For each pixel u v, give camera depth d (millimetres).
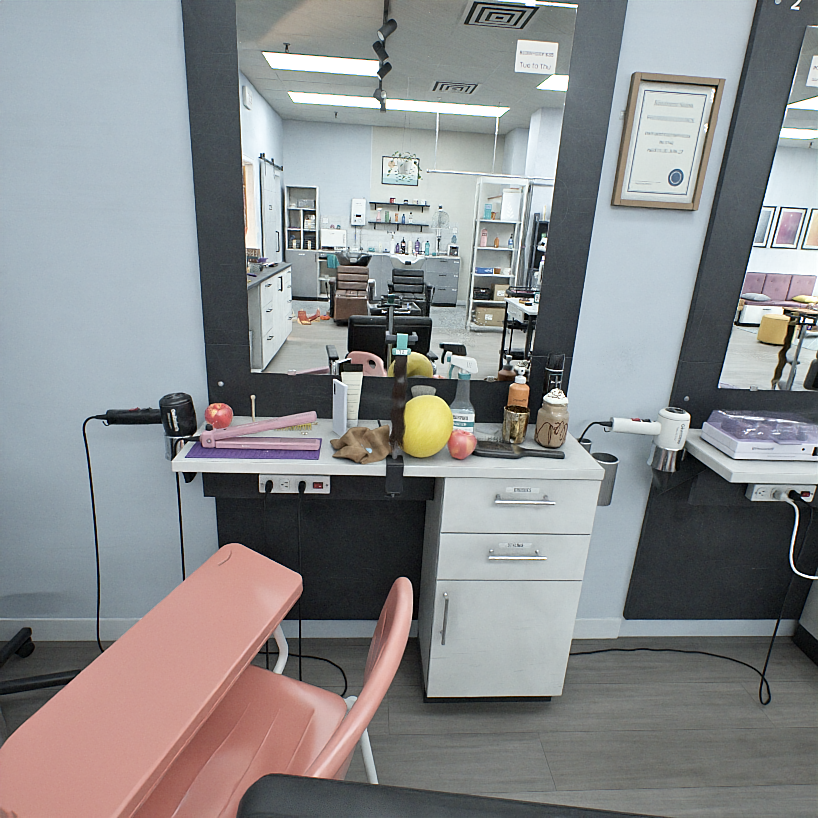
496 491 1424
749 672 1922
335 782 484
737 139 1486
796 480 1464
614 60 1405
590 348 1682
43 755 781
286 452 1407
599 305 1640
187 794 975
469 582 1512
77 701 869
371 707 723
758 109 1465
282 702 1169
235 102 1381
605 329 1666
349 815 451
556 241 1544
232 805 987
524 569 1509
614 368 1709
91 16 1326
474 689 1639
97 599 1700
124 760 780
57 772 758
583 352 1685
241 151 1418
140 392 1636
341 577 1862
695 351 1678
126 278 1528
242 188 1446
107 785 745
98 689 892
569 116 1441
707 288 1616
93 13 1324
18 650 1811
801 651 2035
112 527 1776
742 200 1540
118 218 1476
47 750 788
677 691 1825
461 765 1534
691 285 1638
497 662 1610
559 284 1584
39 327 1556
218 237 1482
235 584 1163
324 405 1658
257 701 1169
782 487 1620
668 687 1839
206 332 1563
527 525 1464
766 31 1406
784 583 1993
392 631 853
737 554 1937
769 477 1456
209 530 1802
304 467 1359
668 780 1524
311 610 1898
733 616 2028
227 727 1113
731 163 1506
